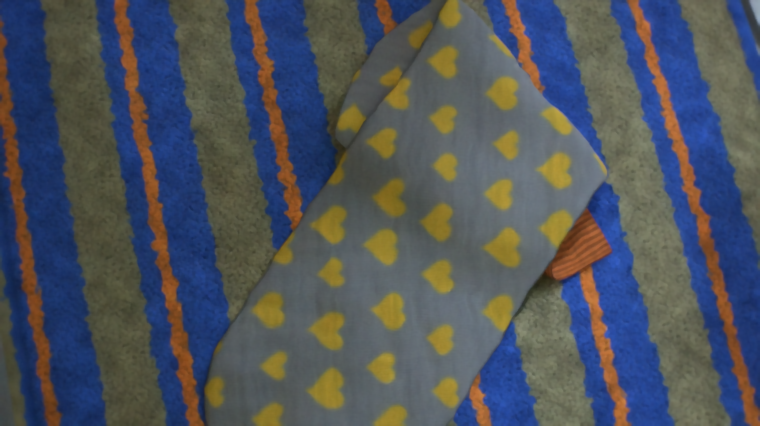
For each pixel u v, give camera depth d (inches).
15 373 19.04
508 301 19.70
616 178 20.57
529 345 19.68
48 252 19.63
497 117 20.12
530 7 21.37
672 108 21.00
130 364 19.20
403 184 19.91
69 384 19.05
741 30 21.53
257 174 20.21
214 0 21.05
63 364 19.13
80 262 19.62
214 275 19.69
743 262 20.29
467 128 20.13
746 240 20.40
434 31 20.56
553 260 19.99
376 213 20.00
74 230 19.76
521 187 19.78
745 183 20.69
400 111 20.25
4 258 19.55
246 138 20.38
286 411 19.06
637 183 20.57
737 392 19.65
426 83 20.44
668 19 21.49
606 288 20.02
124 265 19.65
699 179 20.66
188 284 19.63
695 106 21.04
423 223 19.88
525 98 20.17
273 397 19.11
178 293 19.57
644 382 19.61
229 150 20.30
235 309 19.56
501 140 20.02
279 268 19.70
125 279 19.58
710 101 21.09
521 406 19.39
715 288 20.13
